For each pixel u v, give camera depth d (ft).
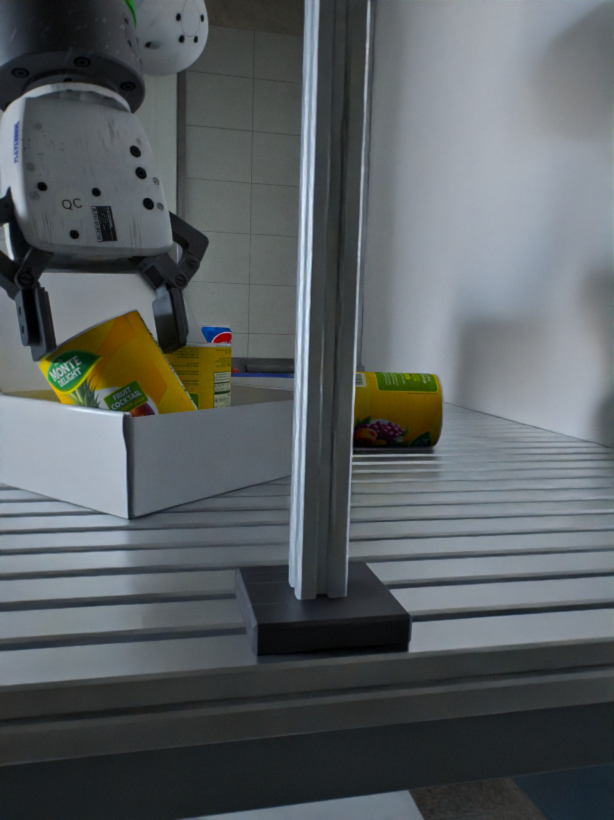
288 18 8.700
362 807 3.695
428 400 2.128
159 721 0.720
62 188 1.352
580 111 2.533
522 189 2.936
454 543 1.216
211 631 0.851
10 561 1.055
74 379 1.382
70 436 1.374
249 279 8.989
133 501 1.304
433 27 3.900
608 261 2.372
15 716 0.699
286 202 8.957
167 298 1.498
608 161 2.374
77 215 1.363
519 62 2.965
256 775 0.789
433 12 3.901
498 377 3.138
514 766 0.867
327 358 0.826
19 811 0.732
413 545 1.197
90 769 0.744
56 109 1.368
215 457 1.484
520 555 1.195
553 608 0.959
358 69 0.776
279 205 8.943
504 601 0.957
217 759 0.775
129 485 1.302
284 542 1.213
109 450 1.304
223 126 8.666
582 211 2.519
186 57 1.931
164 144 8.344
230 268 8.912
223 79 8.592
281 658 0.771
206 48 8.504
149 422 1.317
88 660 0.753
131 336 1.416
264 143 8.800
